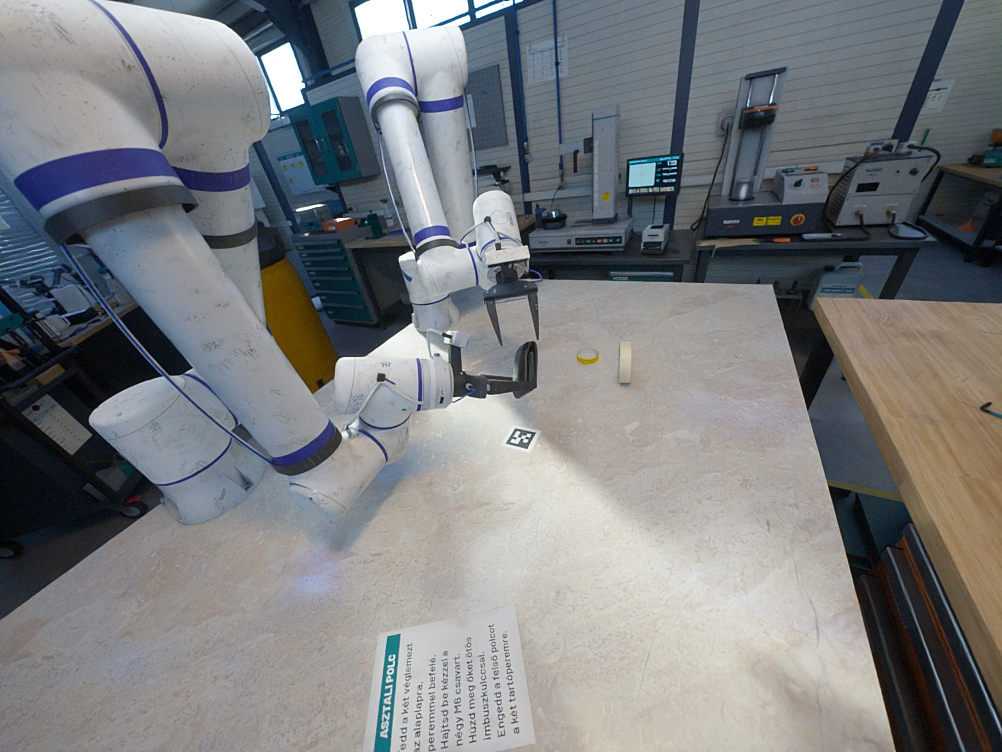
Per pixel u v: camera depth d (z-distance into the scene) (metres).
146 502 2.020
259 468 0.820
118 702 0.481
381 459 0.624
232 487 0.752
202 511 0.723
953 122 3.235
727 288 1.277
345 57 5.527
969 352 0.724
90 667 0.525
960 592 0.407
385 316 3.595
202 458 0.707
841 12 1.677
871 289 2.751
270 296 2.357
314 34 5.520
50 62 0.286
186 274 0.382
